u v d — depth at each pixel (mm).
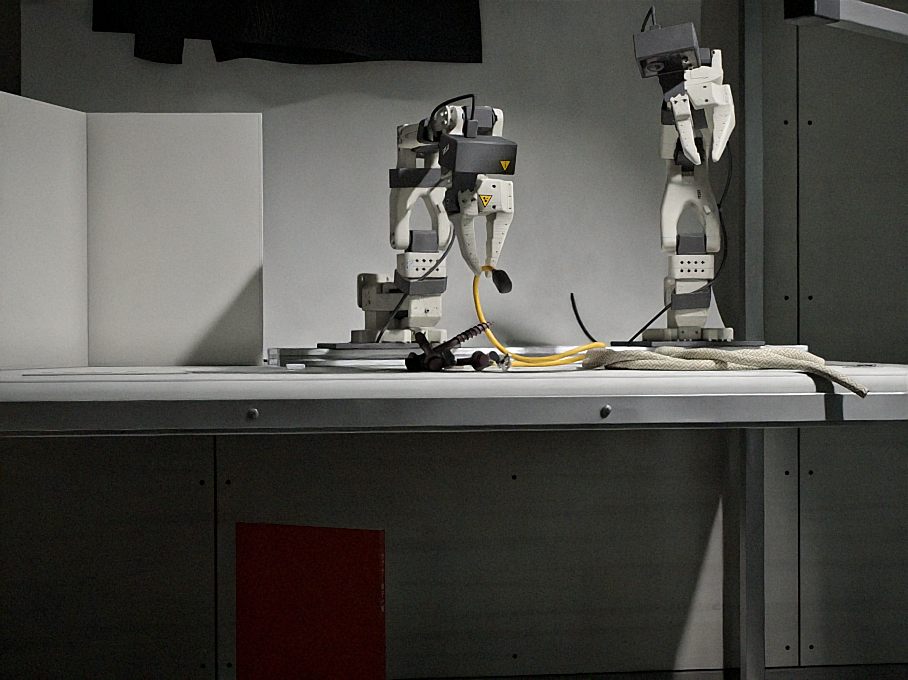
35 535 2197
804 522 2340
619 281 2180
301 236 2156
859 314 2349
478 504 2277
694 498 2318
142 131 1753
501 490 2281
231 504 2231
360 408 1328
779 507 2335
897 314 2356
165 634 2221
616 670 2304
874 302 2352
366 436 2255
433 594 2269
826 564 2345
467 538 2275
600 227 2214
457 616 2274
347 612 1846
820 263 2340
